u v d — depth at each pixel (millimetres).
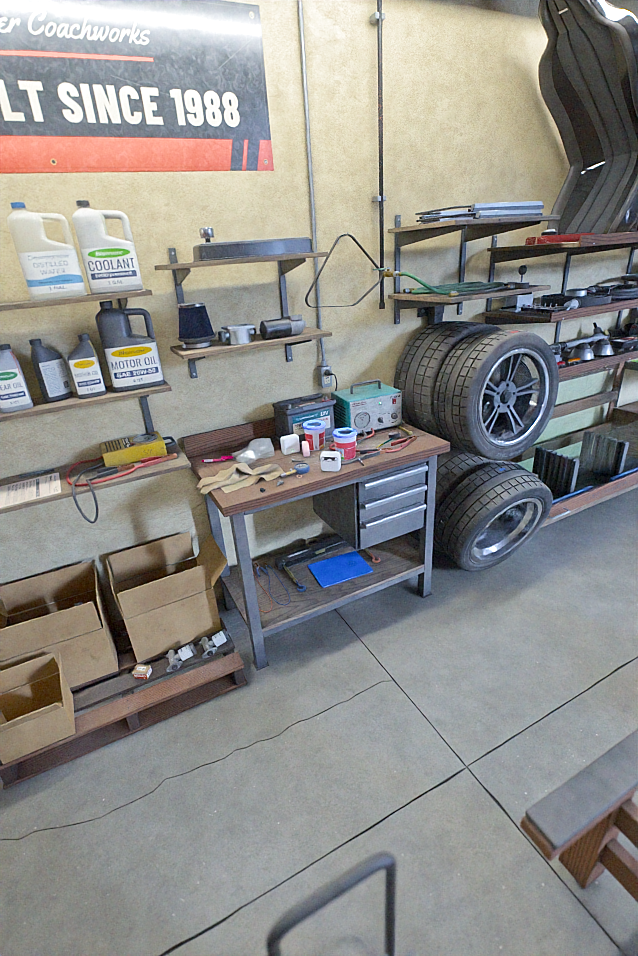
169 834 1571
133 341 1774
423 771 1702
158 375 1861
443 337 2318
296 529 2725
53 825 1620
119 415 2059
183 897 1408
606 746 1732
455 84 2203
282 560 2503
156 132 1752
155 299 1958
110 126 1684
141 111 1709
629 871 1215
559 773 1658
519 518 2629
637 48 1949
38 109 1580
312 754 1791
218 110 1815
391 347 2571
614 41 2002
